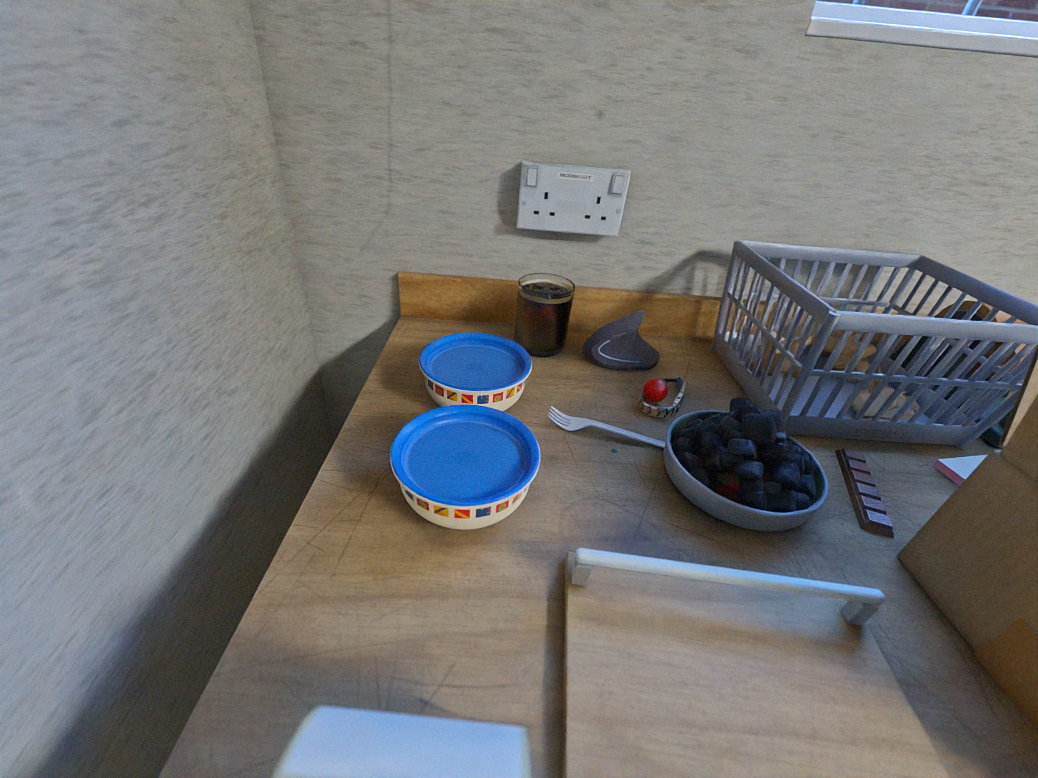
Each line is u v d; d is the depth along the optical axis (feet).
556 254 2.287
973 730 0.994
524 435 1.427
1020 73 1.823
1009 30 2.075
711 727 0.926
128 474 1.361
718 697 0.973
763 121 1.939
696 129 1.963
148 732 1.527
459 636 1.077
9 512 1.034
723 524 1.419
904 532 1.448
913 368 1.597
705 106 1.914
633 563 1.105
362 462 1.521
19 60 0.983
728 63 1.830
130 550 1.391
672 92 1.890
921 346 2.196
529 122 1.964
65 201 1.107
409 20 1.780
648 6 1.737
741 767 0.875
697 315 2.387
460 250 2.288
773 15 1.742
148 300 1.386
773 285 1.807
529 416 1.797
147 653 1.495
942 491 1.620
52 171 1.070
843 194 2.094
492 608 1.139
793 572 1.294
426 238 2.259
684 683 0.991
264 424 2.129
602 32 1.785
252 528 2.093
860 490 1.546
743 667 1.028
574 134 1.986
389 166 2.078
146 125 1.328
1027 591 1.035
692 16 1.750
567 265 2.317
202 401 1.673
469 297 2.364
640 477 1.563
